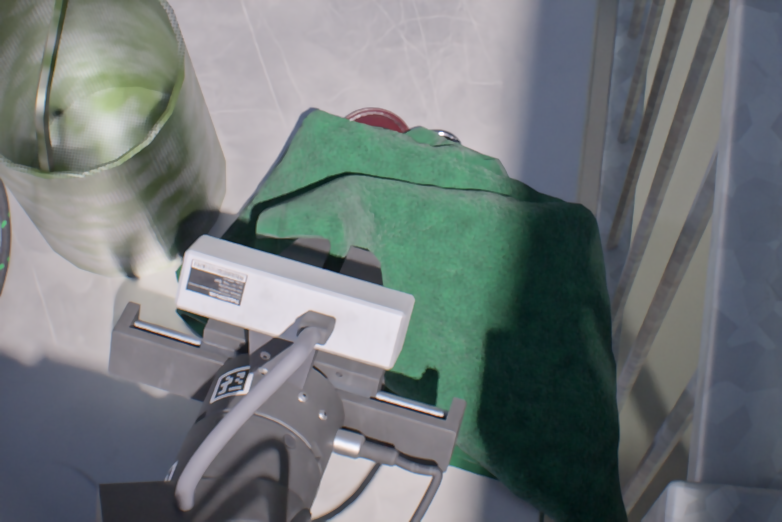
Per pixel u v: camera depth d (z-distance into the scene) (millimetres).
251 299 818
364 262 929
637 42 1748
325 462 839
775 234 663
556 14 1042
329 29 1042
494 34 1039
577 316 974
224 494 784
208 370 867
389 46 1039
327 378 868
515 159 1018
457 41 1039
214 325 872
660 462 979
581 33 1039
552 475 945
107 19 941
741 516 613
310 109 1028
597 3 1044
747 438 641
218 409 829
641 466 1009
